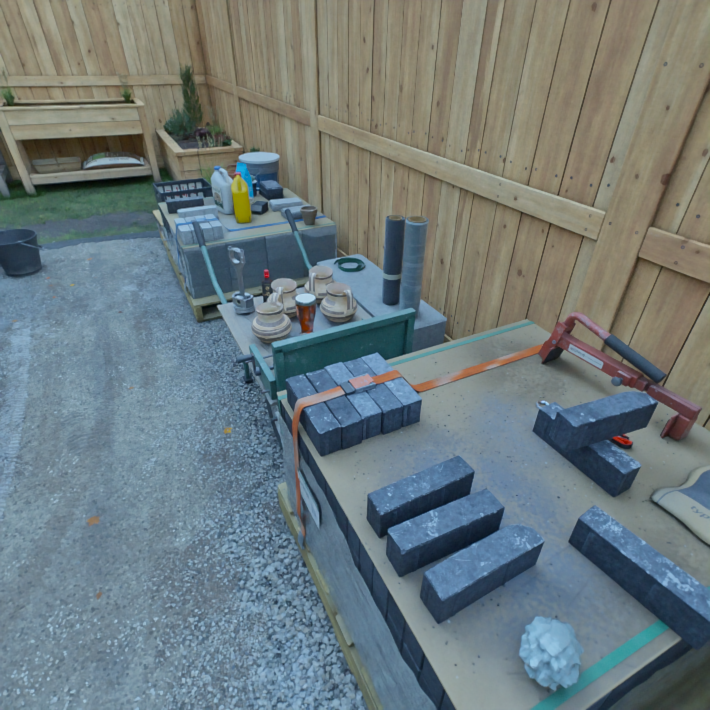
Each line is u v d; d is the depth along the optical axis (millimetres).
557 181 1602
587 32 1394
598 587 892
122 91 5322
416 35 2066
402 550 861
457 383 1399
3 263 3295
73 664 1333
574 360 1501
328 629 1408
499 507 939
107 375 2420
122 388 2334
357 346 1664
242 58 4258
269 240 2876
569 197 1576
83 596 1487
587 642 813
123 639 1381
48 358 2543
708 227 1235
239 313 2094
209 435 2067
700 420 1378
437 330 2238
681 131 1221
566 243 1631
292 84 3404
